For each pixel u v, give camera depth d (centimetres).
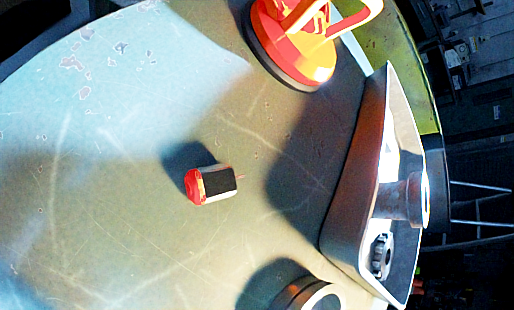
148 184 9.3
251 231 12.6
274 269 13.2
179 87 11.0
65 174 6.8
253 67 14.7
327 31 17.1
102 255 7.2
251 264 12.2
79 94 7.5
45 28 22.2
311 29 14.6
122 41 8.9
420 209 13.8
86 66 7.7
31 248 5.1
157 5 10.4
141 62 9.6
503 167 167.5
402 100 30.9
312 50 15.2
